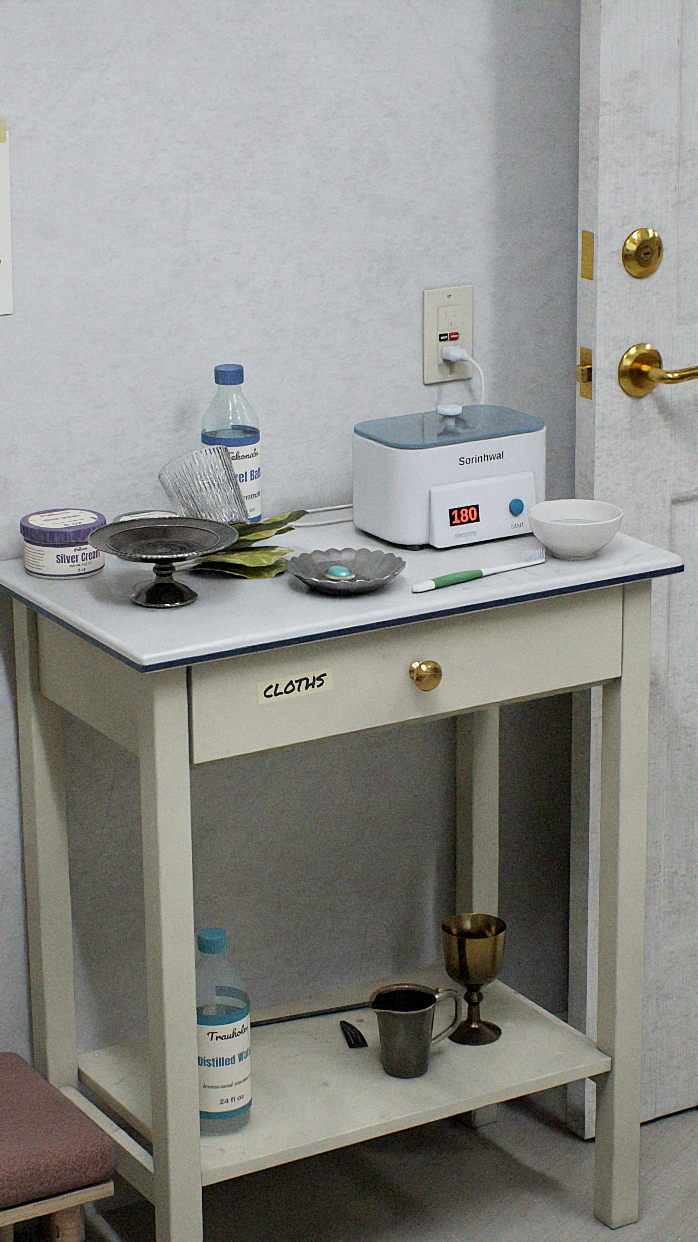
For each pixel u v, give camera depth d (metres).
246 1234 3.534
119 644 3.011
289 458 3.471
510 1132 3.780
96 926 3.499
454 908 3.768
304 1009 3.606
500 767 3.748
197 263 3.343
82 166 3.240
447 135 3.470
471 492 3.326
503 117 3.504
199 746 3.056
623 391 3.473
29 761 3.331
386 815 3.675
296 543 3.360
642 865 3.411
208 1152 3.250
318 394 3.470
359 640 3.125
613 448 3.486
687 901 3.735
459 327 3.540
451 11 3.430
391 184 3.448
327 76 3.368
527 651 3.243
